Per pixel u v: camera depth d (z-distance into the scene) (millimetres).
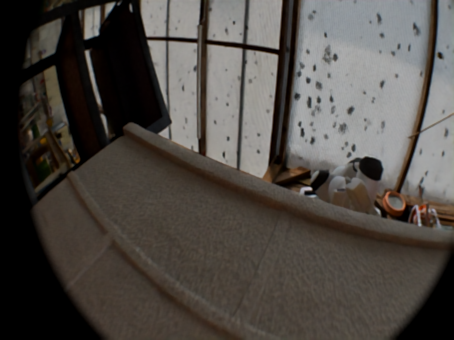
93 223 271
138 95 1166
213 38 2496
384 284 213
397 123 1549
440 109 1291
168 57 2881
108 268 217
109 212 300
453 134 1252
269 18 2151
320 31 1653
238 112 2625
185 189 376
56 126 5517
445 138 1313
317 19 1632
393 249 259
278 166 2021
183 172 414
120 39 1102
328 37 1638
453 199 1344
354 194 467
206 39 2495
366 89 1613
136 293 201
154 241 277
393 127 1576
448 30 1058
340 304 205
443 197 1417
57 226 233
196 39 2543
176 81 2928
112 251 242
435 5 1015
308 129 1955
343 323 181
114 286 198
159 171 408
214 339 173
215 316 196
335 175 929
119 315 166
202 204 351
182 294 214
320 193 1020
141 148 465
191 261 261
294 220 334
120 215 302
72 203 288
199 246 283
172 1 2602
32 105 2983
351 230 303
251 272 256
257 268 258
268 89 2380
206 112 2836
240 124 2658
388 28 1374
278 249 282
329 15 1577
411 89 1409
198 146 2902
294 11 1612
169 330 172
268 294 228
